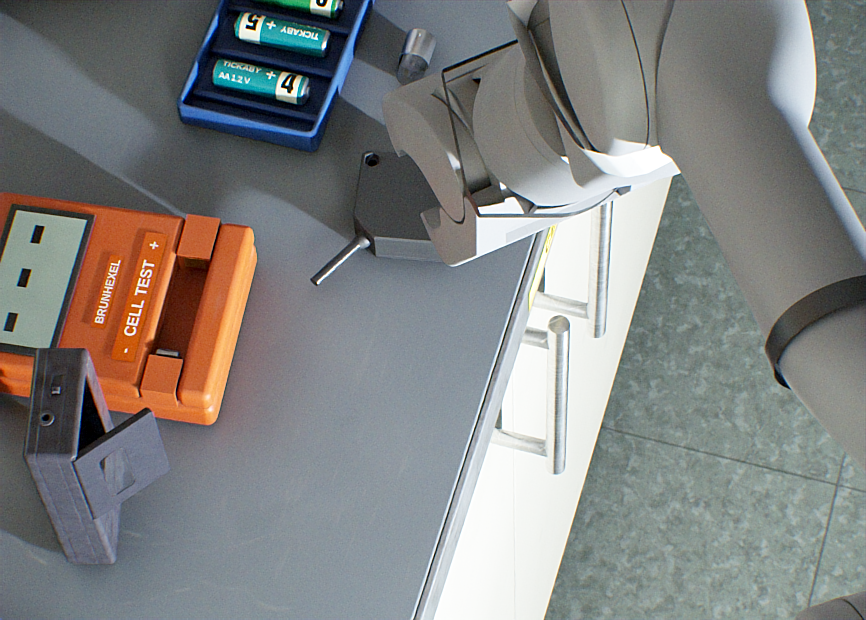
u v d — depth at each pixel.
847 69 2.302
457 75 0.984
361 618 1.077
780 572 2.048
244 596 1.084
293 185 1.191
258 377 1.139
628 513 2.081
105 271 1.131
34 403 1.009
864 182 2.238
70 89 1.225
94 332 1.115
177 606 1.083
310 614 1.079
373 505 1.104
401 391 1.132
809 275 0.657
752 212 0.678
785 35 0.715
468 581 1.420
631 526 2.075
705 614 2.032
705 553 2.060
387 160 1.175
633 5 0.718
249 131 1.199
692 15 0.715
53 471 1.005
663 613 2.034
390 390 1.133
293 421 1.127
